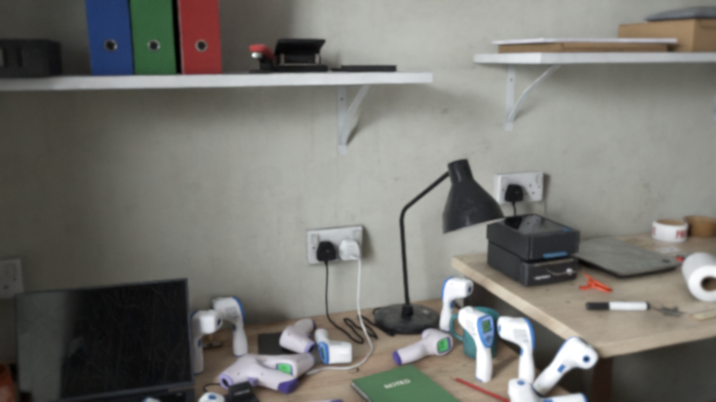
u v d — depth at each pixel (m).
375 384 1.280
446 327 1.548
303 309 1.665
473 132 1.726
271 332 1.555
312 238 1.590
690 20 1.553
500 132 1.755
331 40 1.542
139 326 1.247
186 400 1.218
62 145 1.389
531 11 1.710
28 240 1.406
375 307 1.708
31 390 1.187
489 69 1.703
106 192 1.440
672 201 2.020
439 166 1.713
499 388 1.286
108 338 1.231
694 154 2.010
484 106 1.721
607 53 1.461
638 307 1.367
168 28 1.170
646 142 1.935
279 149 1.554
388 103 1.626
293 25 1.504
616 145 1.899
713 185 2.065
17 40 1.050
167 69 1.185
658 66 1.891
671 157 1.981
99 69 1.145
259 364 1.310
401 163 1.673
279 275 1.622
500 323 1.278
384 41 1.588
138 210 1.472
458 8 1.637
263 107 1.520
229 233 1.556
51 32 1.337
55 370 1.201
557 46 1.441
